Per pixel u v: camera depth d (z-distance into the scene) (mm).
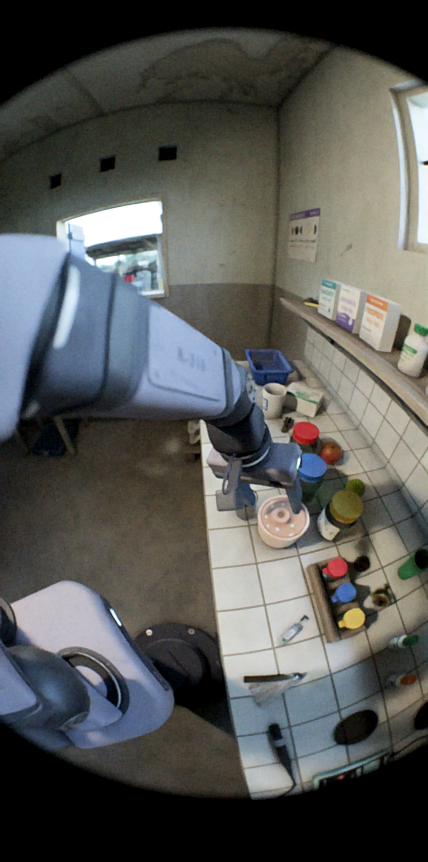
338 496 476
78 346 67
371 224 552
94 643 187
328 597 363
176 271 1525
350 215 639
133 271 11551
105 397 83
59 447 1858
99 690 126
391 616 312
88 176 920
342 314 685
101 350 79
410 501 542
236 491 245
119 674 157
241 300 1720
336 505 457
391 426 645
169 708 137
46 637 167
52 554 1081
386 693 155
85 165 848
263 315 1811
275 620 355
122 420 2205
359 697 171
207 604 996
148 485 1624
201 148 953
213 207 1268
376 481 635
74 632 192
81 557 1117
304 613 362
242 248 1479
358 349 539
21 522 1198
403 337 562
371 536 492
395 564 416
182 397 131
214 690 573
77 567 1058
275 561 466
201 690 569
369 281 661
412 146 223
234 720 171
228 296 1691
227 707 509
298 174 889
